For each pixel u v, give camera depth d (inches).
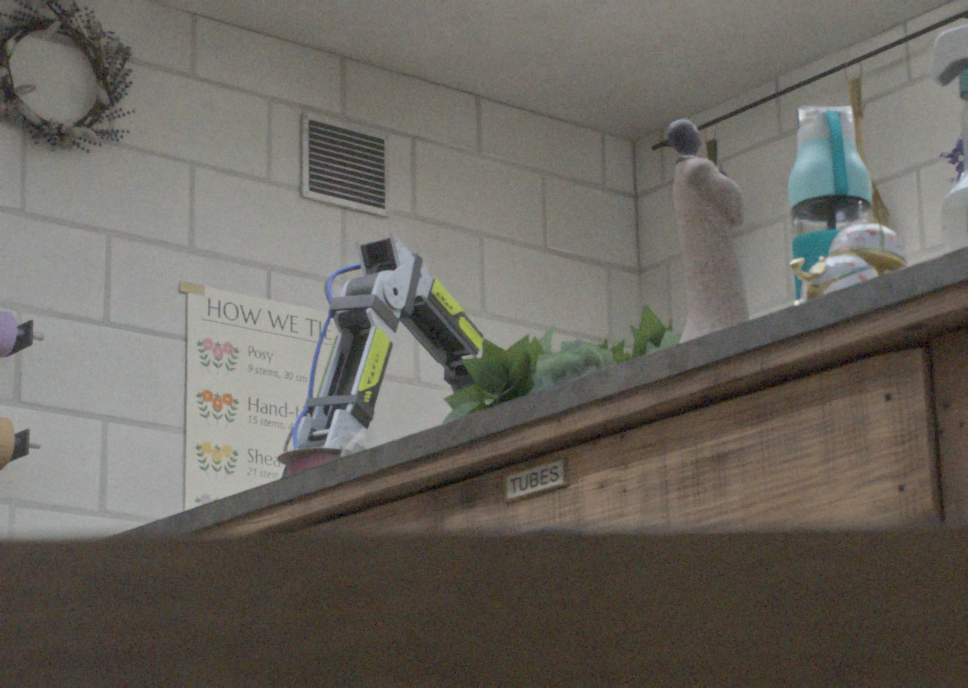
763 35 212.81
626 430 79.71
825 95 216.80
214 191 202.60
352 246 210.77
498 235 222.33
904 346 70.81
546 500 81.29
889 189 208.75
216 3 203.84
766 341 73.04
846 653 16.77
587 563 16.88
